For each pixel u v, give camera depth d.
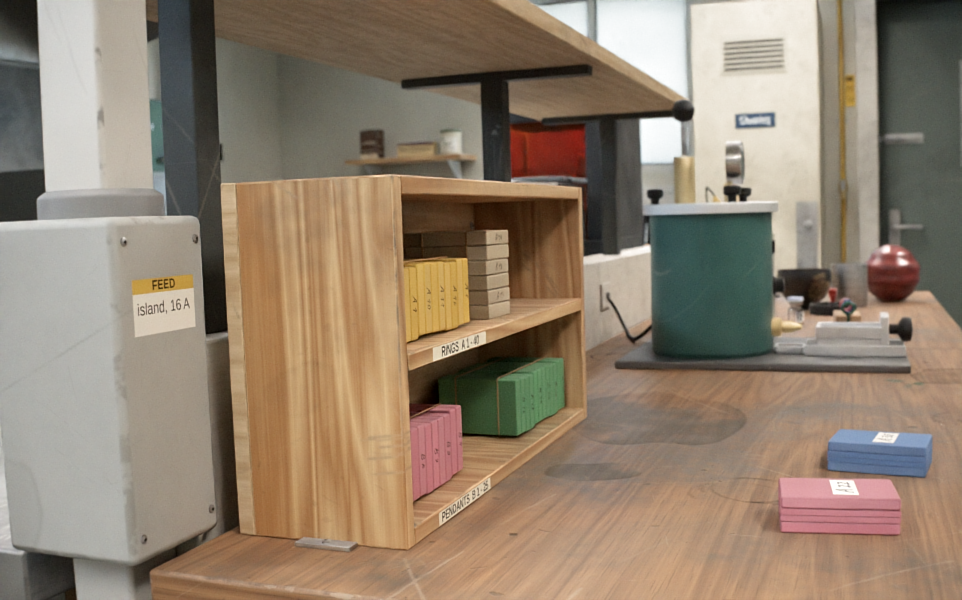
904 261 2.167
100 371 0.595
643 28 4.826
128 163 0.636
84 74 0.613
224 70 4.957
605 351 1.554
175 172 0.727
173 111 0.723
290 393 0.658
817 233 4.000
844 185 4.402
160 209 0.646
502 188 0.804
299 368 0.653
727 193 1.340
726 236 1.345
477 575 0.591
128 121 0.636
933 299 2.233
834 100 4.454
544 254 1.036
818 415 1.013
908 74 4.492
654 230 1.410
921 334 1.625
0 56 3.598
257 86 5.233
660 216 1.392
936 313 1.937
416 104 5.156
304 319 0.649
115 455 0.598
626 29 4.855
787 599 0.533
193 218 0.659
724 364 1.326
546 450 0.906
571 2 4.936
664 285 1.395
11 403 0.624
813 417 1.005
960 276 4.495
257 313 0.661
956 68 4.417
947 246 4.504
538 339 1.047
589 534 0.661
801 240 4.024
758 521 0.673
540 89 1.528
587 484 0.785
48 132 0.627
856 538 0.627
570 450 0.903
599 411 1.079
